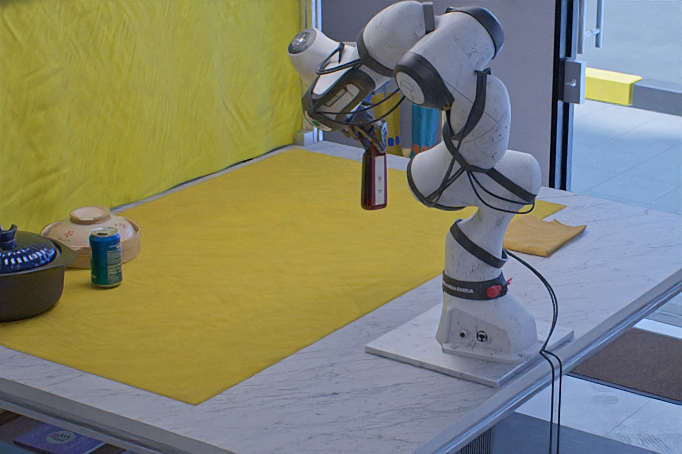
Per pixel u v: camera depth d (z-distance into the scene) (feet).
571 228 12.827
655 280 11.912
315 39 10.538
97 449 14.286
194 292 11.414
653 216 13.264
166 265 11.887
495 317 10.375
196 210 13.046
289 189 13.617
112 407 9.693
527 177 10.224
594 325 11.081
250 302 11.272
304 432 9.456
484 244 10.321
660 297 12.101
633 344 18.049
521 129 19.123
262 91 14.370
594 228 12.944
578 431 14.341
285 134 14.791
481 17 9.491
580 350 11.014
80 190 12.704
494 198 10.223
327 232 12.654
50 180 12.356
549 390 16.906
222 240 12.415
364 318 11.074
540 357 10.531
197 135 13.742
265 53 14.329
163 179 13.449
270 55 14.406
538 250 12.288
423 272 11.909
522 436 14.217
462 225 10.410
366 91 9.997
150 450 9.603
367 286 11.616
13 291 10.687
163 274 11.718
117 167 12.988
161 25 13.109
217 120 13.896
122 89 12.849
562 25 18.501
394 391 10.007
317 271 11.864
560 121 18.903
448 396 9.963
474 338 10.444
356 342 10.690
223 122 13.995
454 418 9.682
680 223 13.122
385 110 19.226
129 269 11.790
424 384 10.115
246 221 12.836
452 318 10.459
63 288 11.413
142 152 13.157
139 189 13.209
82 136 12.616
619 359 17.655
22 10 11.831
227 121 14.057
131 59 12.862
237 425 9.516
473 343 10.458
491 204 10.242
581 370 17.354
